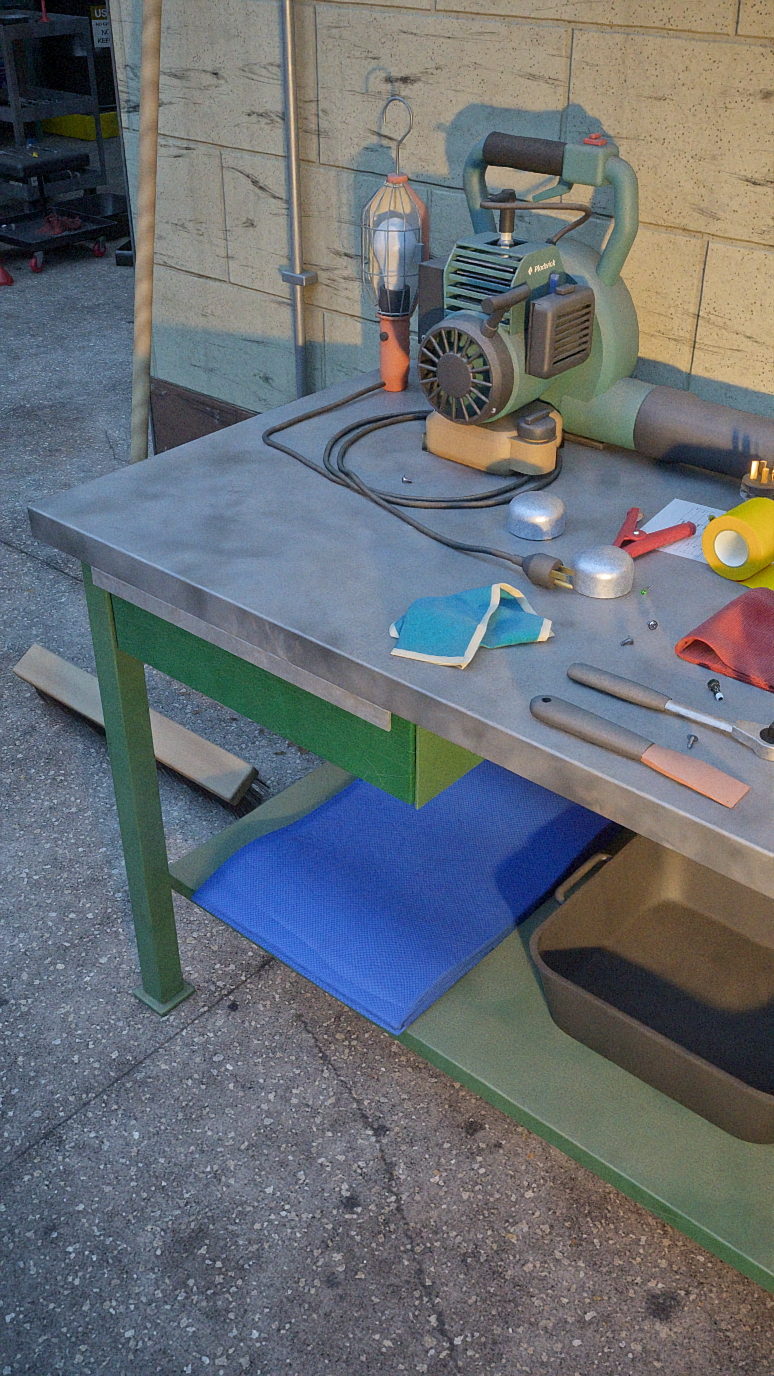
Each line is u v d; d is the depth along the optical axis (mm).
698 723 1049
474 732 1069
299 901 1671
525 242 1405
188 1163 1600
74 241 5043
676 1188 1342
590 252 1461
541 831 1788
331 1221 1532
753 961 1611
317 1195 1562
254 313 1996
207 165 1930
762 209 1394
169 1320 1429
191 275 2057
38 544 3037
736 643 1141
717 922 1669
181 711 2444
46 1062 1734
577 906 1559
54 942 1926
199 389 2164
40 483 3332
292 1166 1596
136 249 1915
